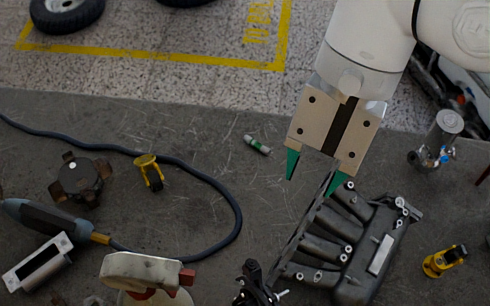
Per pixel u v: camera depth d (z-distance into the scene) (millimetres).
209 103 1979
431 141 701
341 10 356
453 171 776
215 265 690
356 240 654
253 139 799
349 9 347
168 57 2129
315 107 414
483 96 1665
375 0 329
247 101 1984
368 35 344
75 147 805
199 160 790
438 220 725
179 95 2004
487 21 280
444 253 662
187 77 2060
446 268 653
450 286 664
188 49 2157
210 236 715
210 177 760
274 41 2184
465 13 288
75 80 2060
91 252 699
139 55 2138
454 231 714
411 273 678
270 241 710
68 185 721
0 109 855
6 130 827
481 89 1630
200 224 726
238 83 2039
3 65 2127
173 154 797
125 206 743
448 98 1884
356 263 623
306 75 2066
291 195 754
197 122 834
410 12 317
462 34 294
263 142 810
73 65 2113
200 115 842
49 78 2071
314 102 412
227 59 2118
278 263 669
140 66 2100
